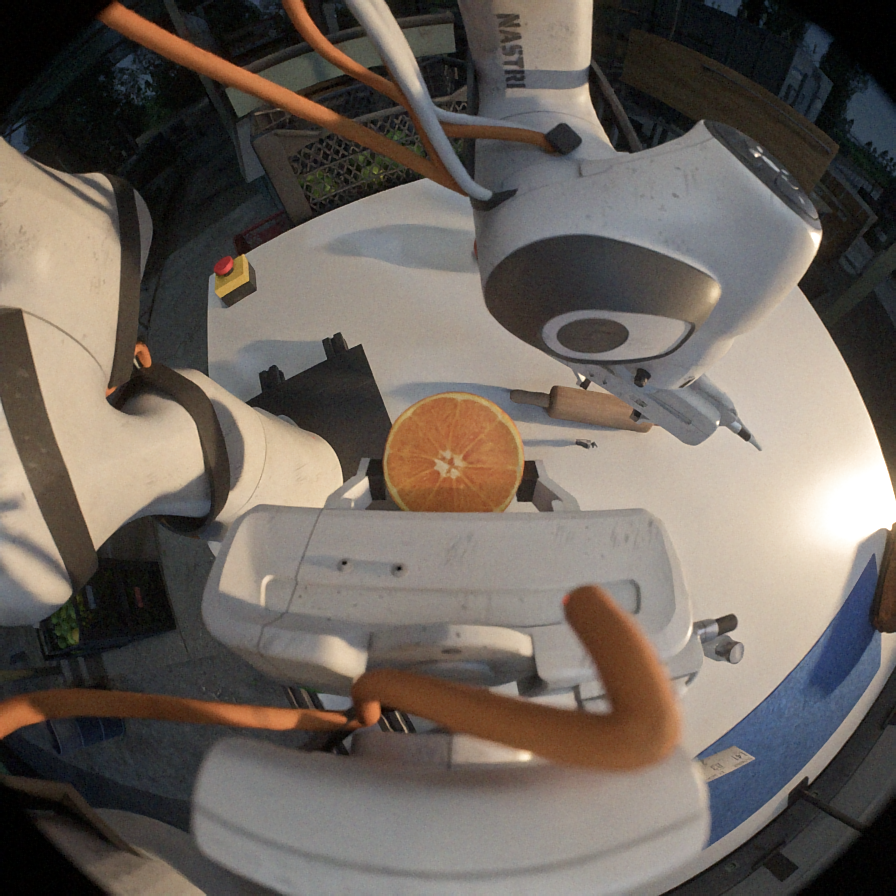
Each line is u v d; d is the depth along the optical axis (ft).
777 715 0.882
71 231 0.195
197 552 4.167
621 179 0.305
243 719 0.188
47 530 0.213
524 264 0.385
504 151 0.406
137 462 0.408
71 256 0.216
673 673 0.309
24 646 3.434
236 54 6.239
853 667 0.811
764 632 1.067
